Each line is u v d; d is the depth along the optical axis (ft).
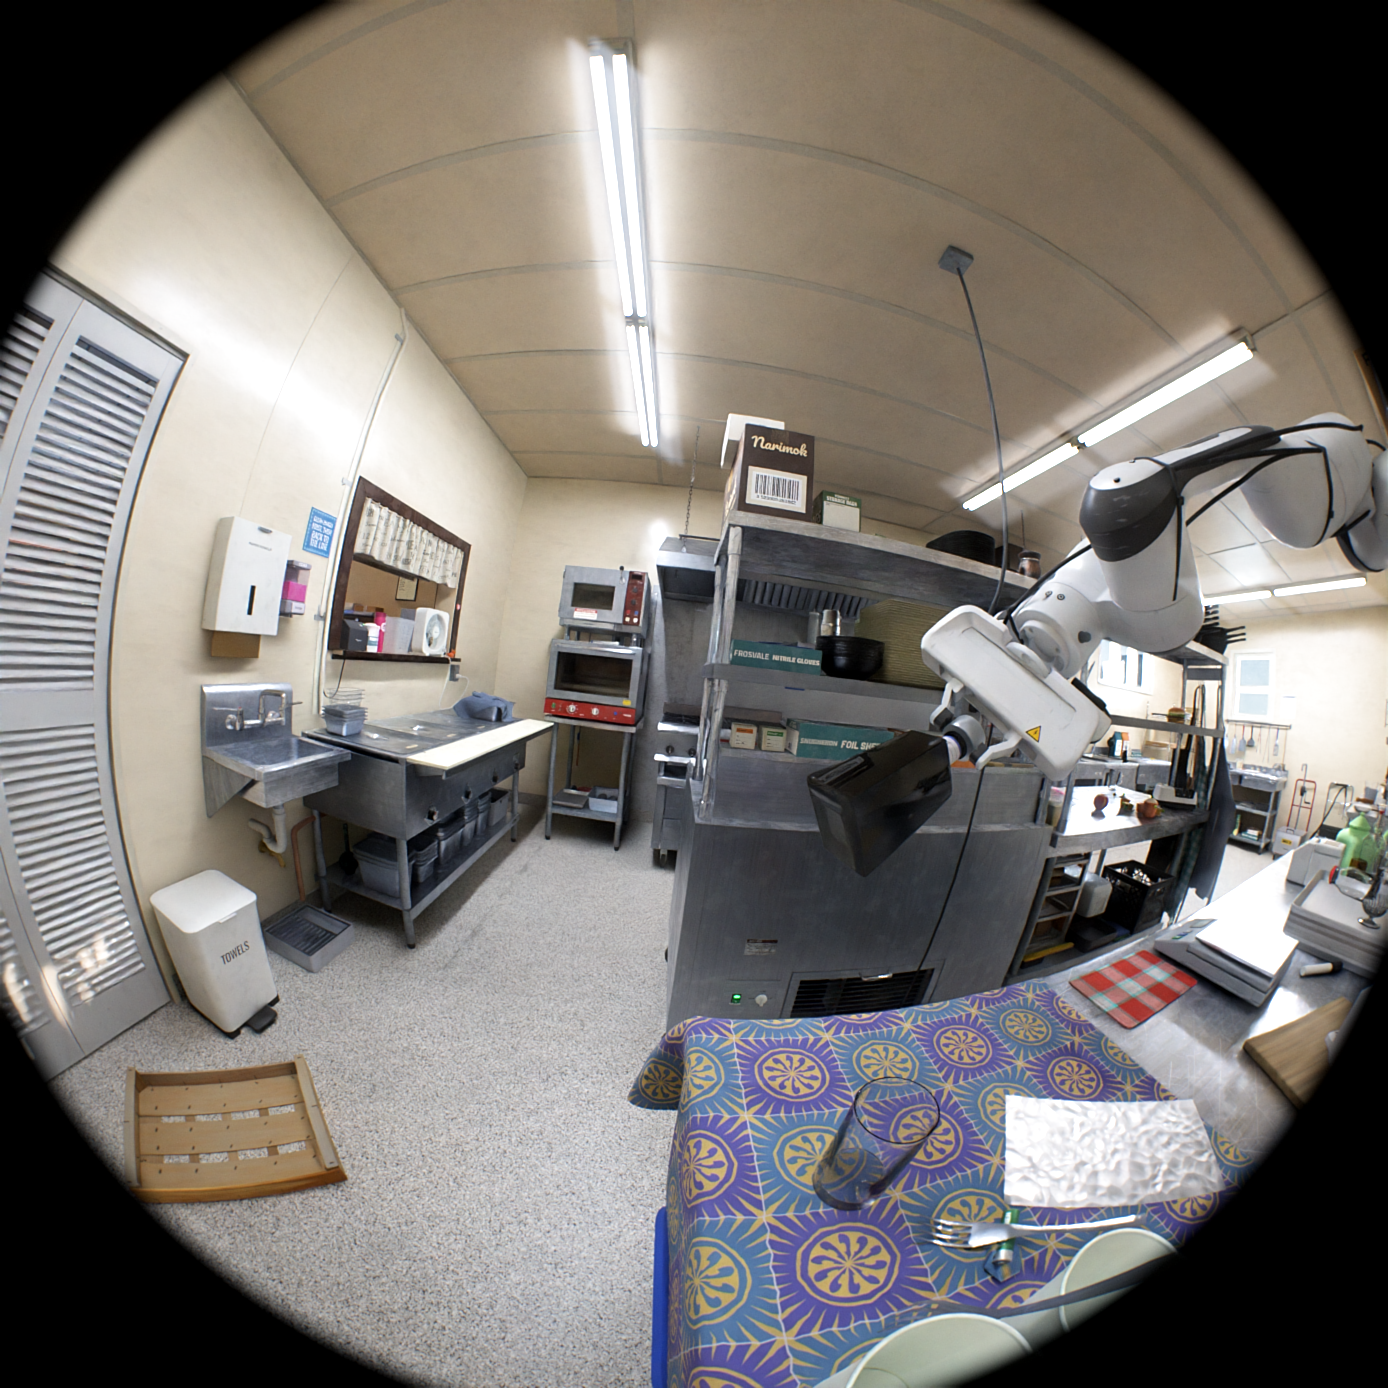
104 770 1.506
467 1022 3.541
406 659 7.003
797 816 3.591
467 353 5.822
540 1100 2.738
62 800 0.986
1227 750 8.700
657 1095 1.233
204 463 2.301
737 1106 0.860
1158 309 1.921
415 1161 1.633
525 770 11.531
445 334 5.224
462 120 1.606
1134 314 2.237
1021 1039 0.945
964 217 2.326
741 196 2.861
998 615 1.346
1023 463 6.550
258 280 1.911
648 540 11.556
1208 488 0.526
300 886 3.944
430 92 1.142
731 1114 0.828
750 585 11.066
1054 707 0.979
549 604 11.526
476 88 1.262
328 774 3.887
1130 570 0.750
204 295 1.397
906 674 3.846
